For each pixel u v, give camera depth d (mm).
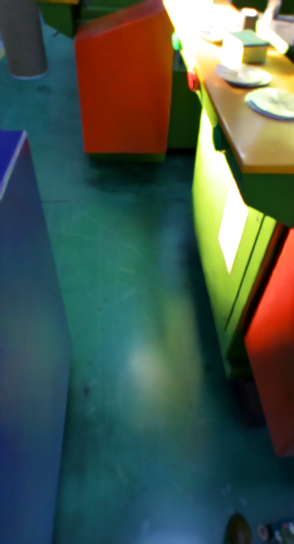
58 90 2825
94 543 855
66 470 959
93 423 1050
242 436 1053
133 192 1902
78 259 1521
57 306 886
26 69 2892
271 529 869
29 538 607
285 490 962
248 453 1021
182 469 980
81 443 1009
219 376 1184
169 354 1229
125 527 881
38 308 692
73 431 1030
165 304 1382
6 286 508
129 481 951
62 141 2243
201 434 1049
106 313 1333
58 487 930
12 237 538
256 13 739
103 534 868
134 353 1223
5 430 495
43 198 1809
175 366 1199
